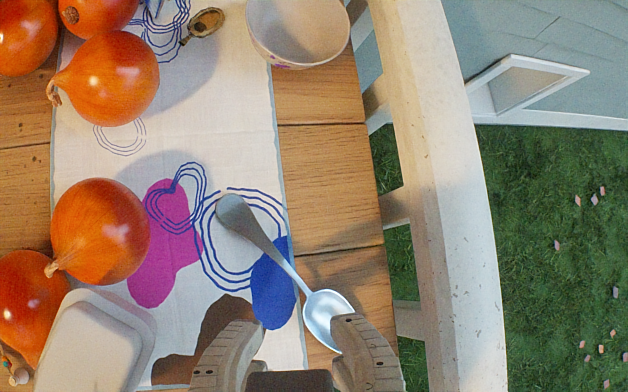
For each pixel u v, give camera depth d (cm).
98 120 29.9
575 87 121.9
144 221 29.0
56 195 31.9
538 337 149.7
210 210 36.0
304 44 40.8
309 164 39.6
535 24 80.7
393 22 38.7
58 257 24.5
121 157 34.4
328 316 37.4
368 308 38.8
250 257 36.3
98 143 33.8
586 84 120.1
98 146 33.8
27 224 30.7
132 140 34.8
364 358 21.0
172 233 34.7
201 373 19.7
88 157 33.4
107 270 26.5
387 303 39.5
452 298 34.4
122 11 31.2
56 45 33.9
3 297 22.6
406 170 38.7
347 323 25.7
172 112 36.4
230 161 37.3
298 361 35.9
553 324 152.4
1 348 27.4
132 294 32.7
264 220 37.3
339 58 42.7
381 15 40.0
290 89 40.4
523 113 147.2
